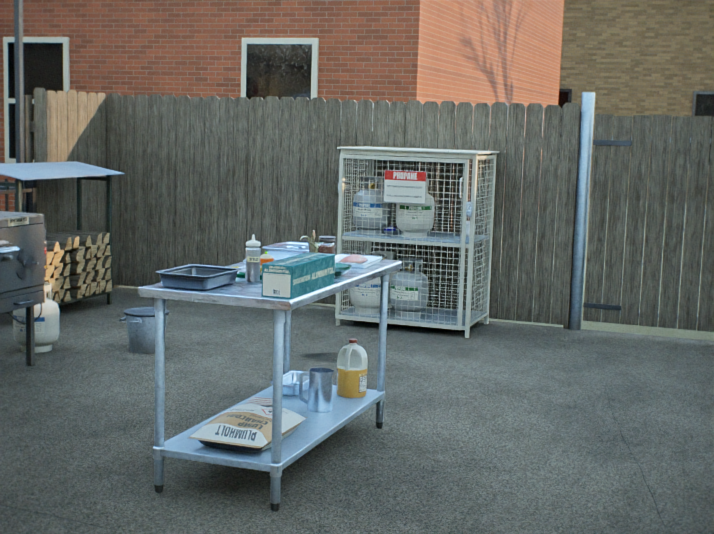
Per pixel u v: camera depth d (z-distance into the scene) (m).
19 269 6.765
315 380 5.327
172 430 5.667
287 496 4.717
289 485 4.861
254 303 4.401
